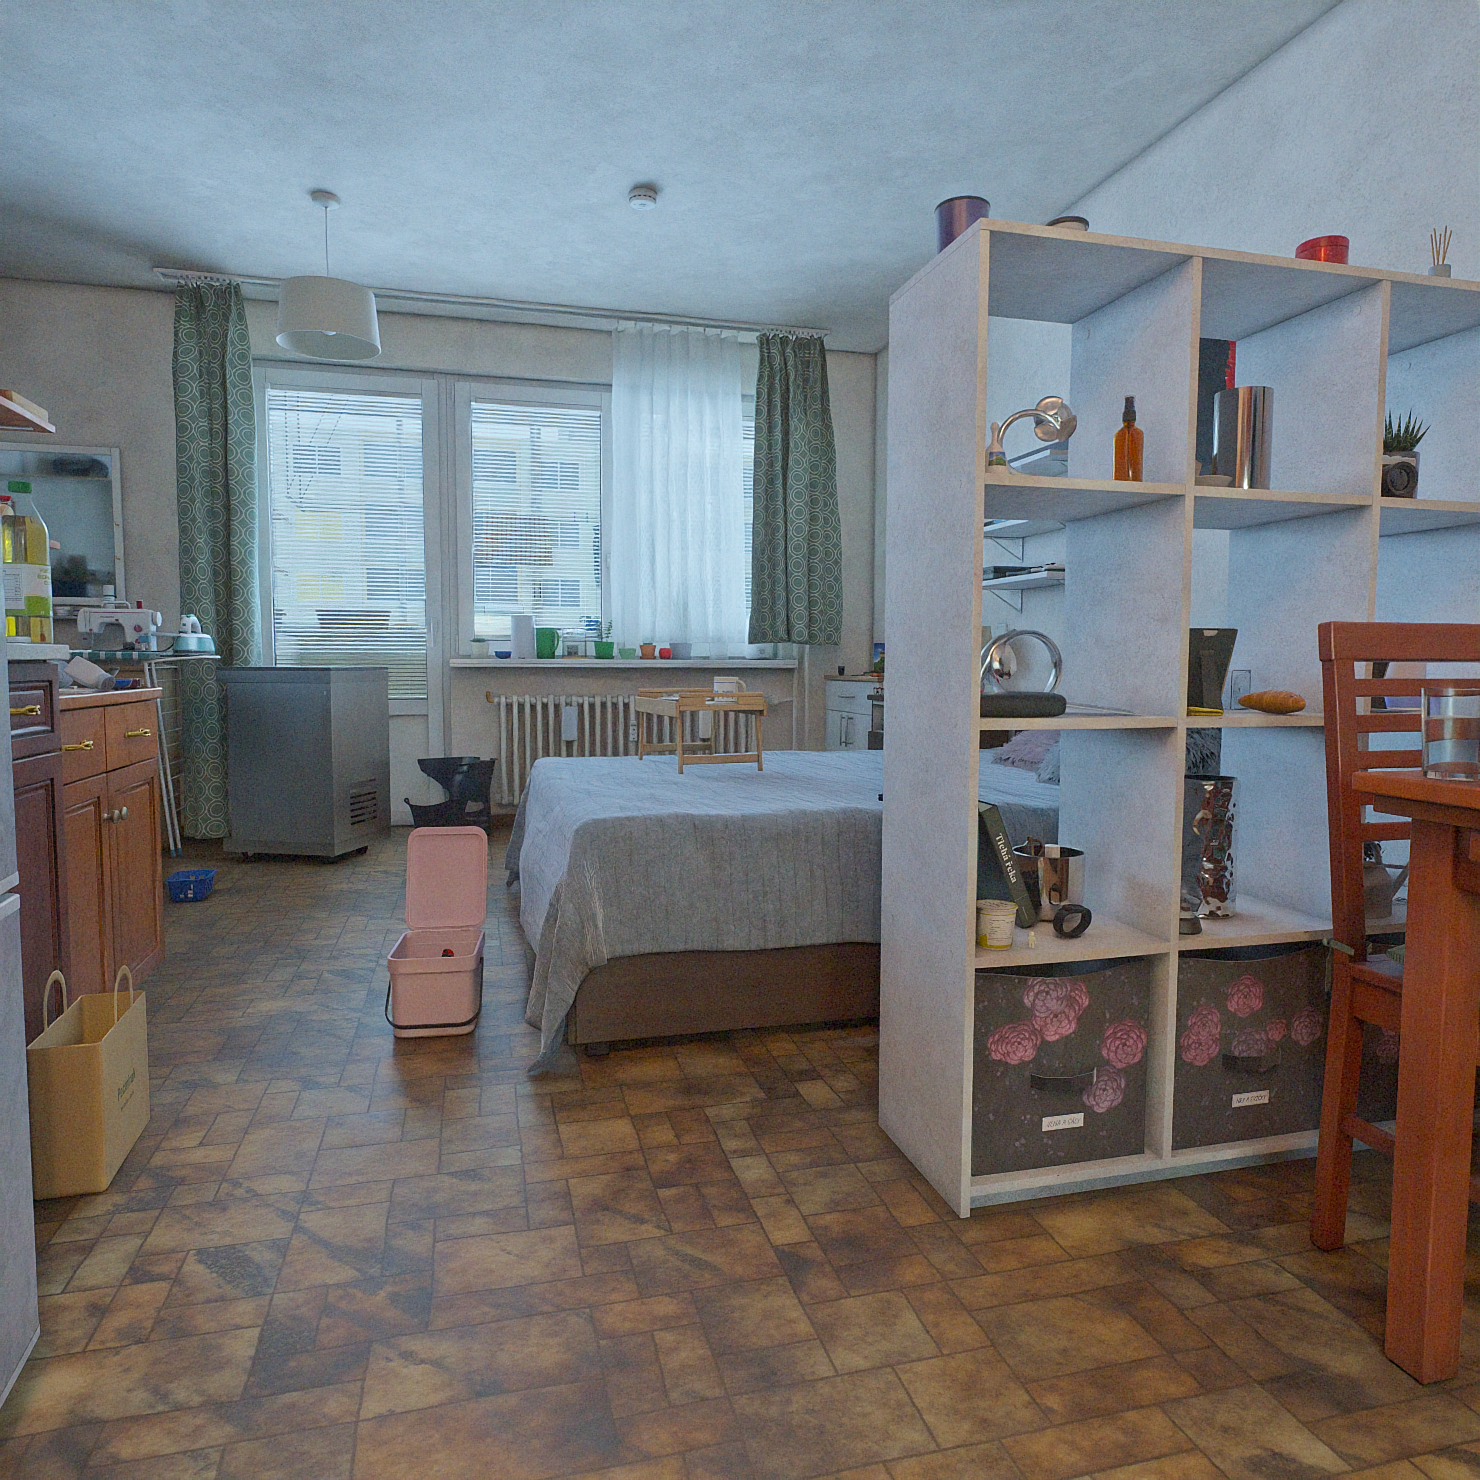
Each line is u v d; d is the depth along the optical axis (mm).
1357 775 1244
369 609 5222
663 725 5424
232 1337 1305
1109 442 1792
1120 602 1768
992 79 3023
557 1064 2191
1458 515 1798
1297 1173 1734
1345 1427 1158
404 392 5171
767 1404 1190
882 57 2915
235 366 4583
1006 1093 1625
